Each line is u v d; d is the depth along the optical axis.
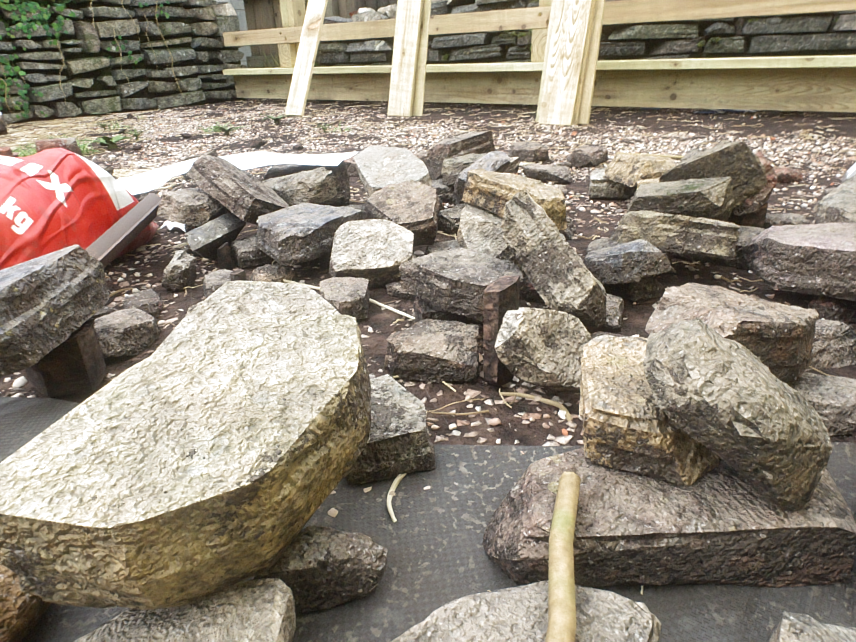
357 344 0.302
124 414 0.247
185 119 2.714
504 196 0.638
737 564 0.280
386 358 0.494
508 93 2.602
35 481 0.212
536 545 0.280
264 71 3.394
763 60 1.932
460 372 0.476
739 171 0.711
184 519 0.208
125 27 3.133
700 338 0.282
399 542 0.322
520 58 2.844
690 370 0.271
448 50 3.060
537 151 1.375
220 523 0.217
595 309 0.511
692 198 0.689
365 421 0.286
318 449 0.252
